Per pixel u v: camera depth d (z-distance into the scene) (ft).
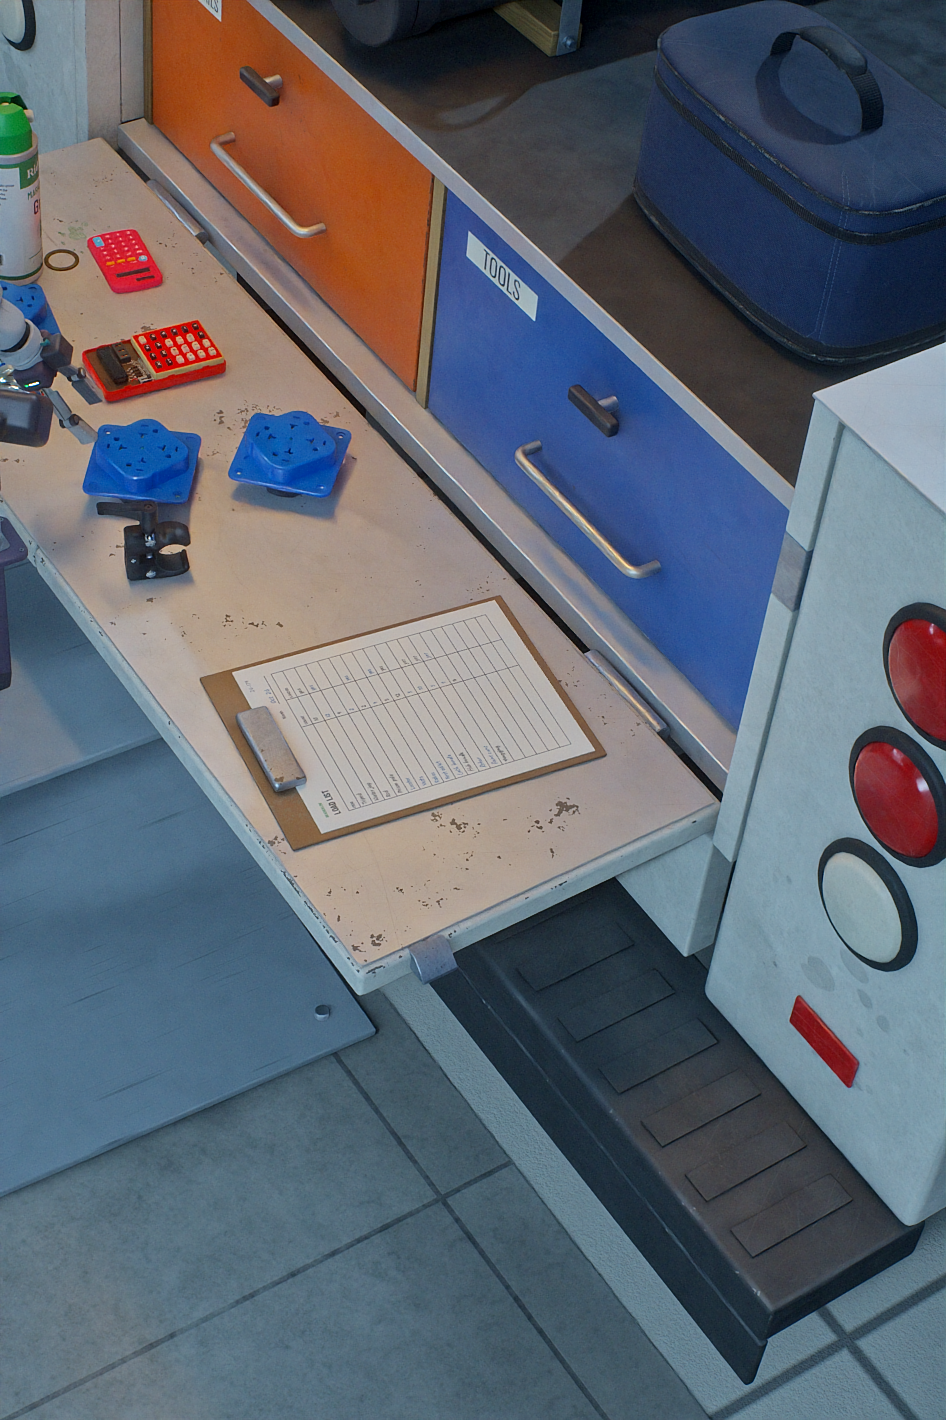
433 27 8.501
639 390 7.490
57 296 9.024
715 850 7.674
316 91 8.532
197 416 8.616
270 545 8.196
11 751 8.242
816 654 6.759
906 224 6.975
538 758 7.607
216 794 7.487
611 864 7.404
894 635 6.343
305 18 8.485
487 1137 9.804
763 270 7.277
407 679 7.796
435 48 8.409
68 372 7.967
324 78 8.449
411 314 8.544
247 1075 9.872
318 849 7.322
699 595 7.628
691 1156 7.619
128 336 8.892
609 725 7.747
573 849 7.391
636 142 8.101
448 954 7.133
